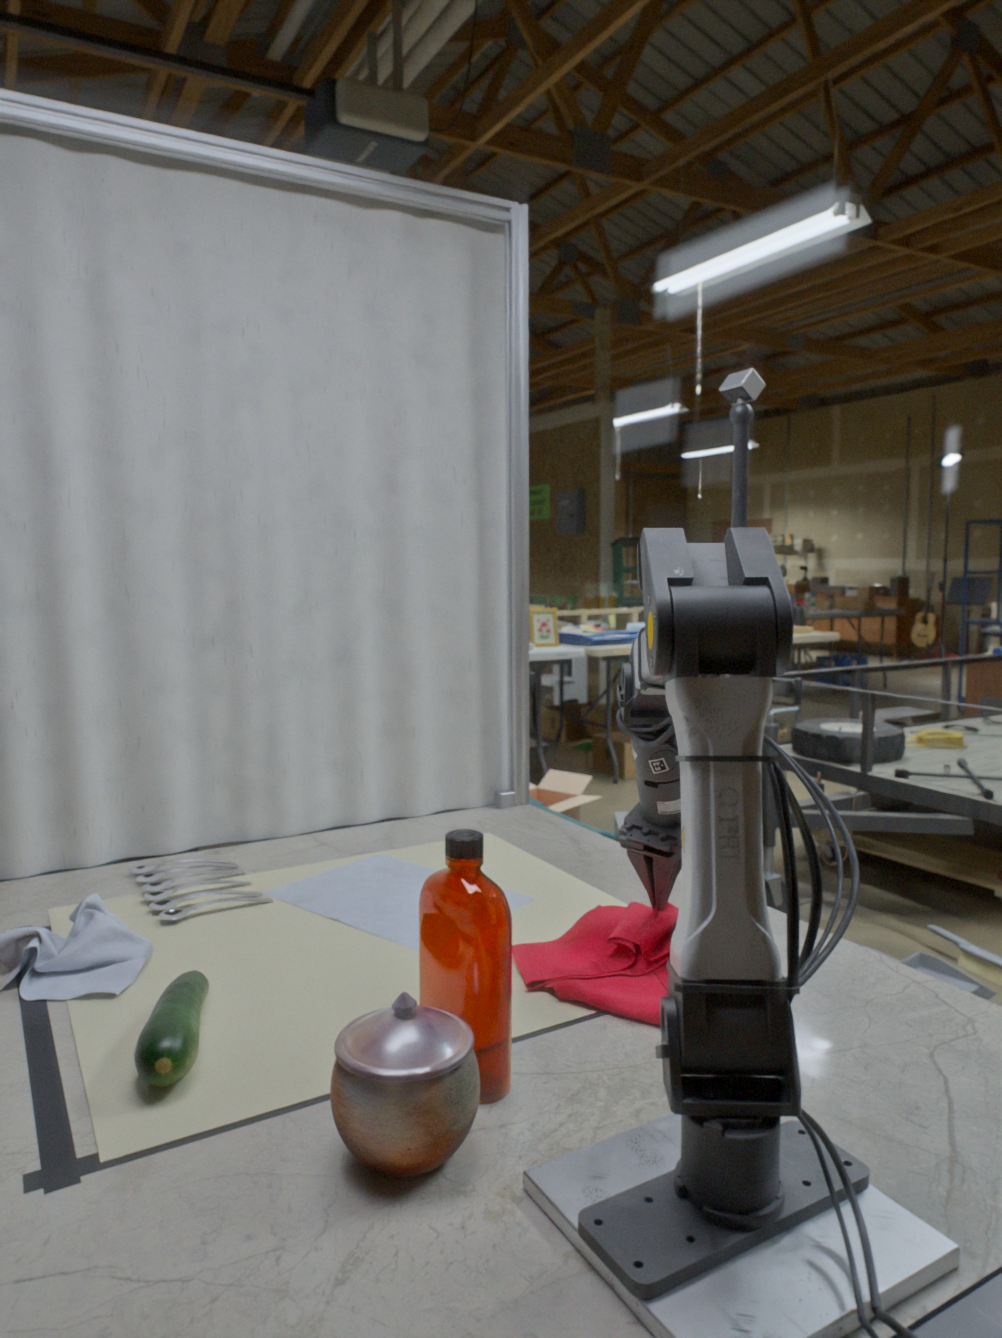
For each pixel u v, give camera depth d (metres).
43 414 1.244
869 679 9.103
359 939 1.056
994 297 9.100
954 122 7.094
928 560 10.884
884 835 3.600
